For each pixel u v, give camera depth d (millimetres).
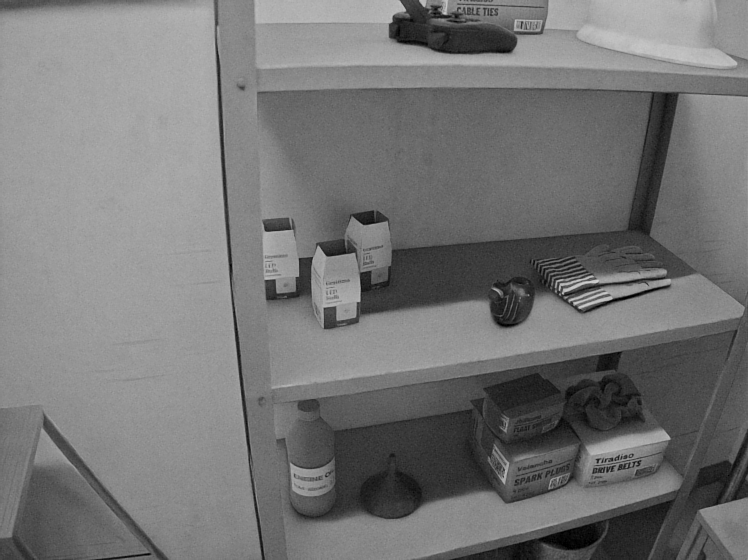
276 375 888
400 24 842
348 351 950
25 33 892
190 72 1002
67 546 1360
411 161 1192
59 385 1176
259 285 786
